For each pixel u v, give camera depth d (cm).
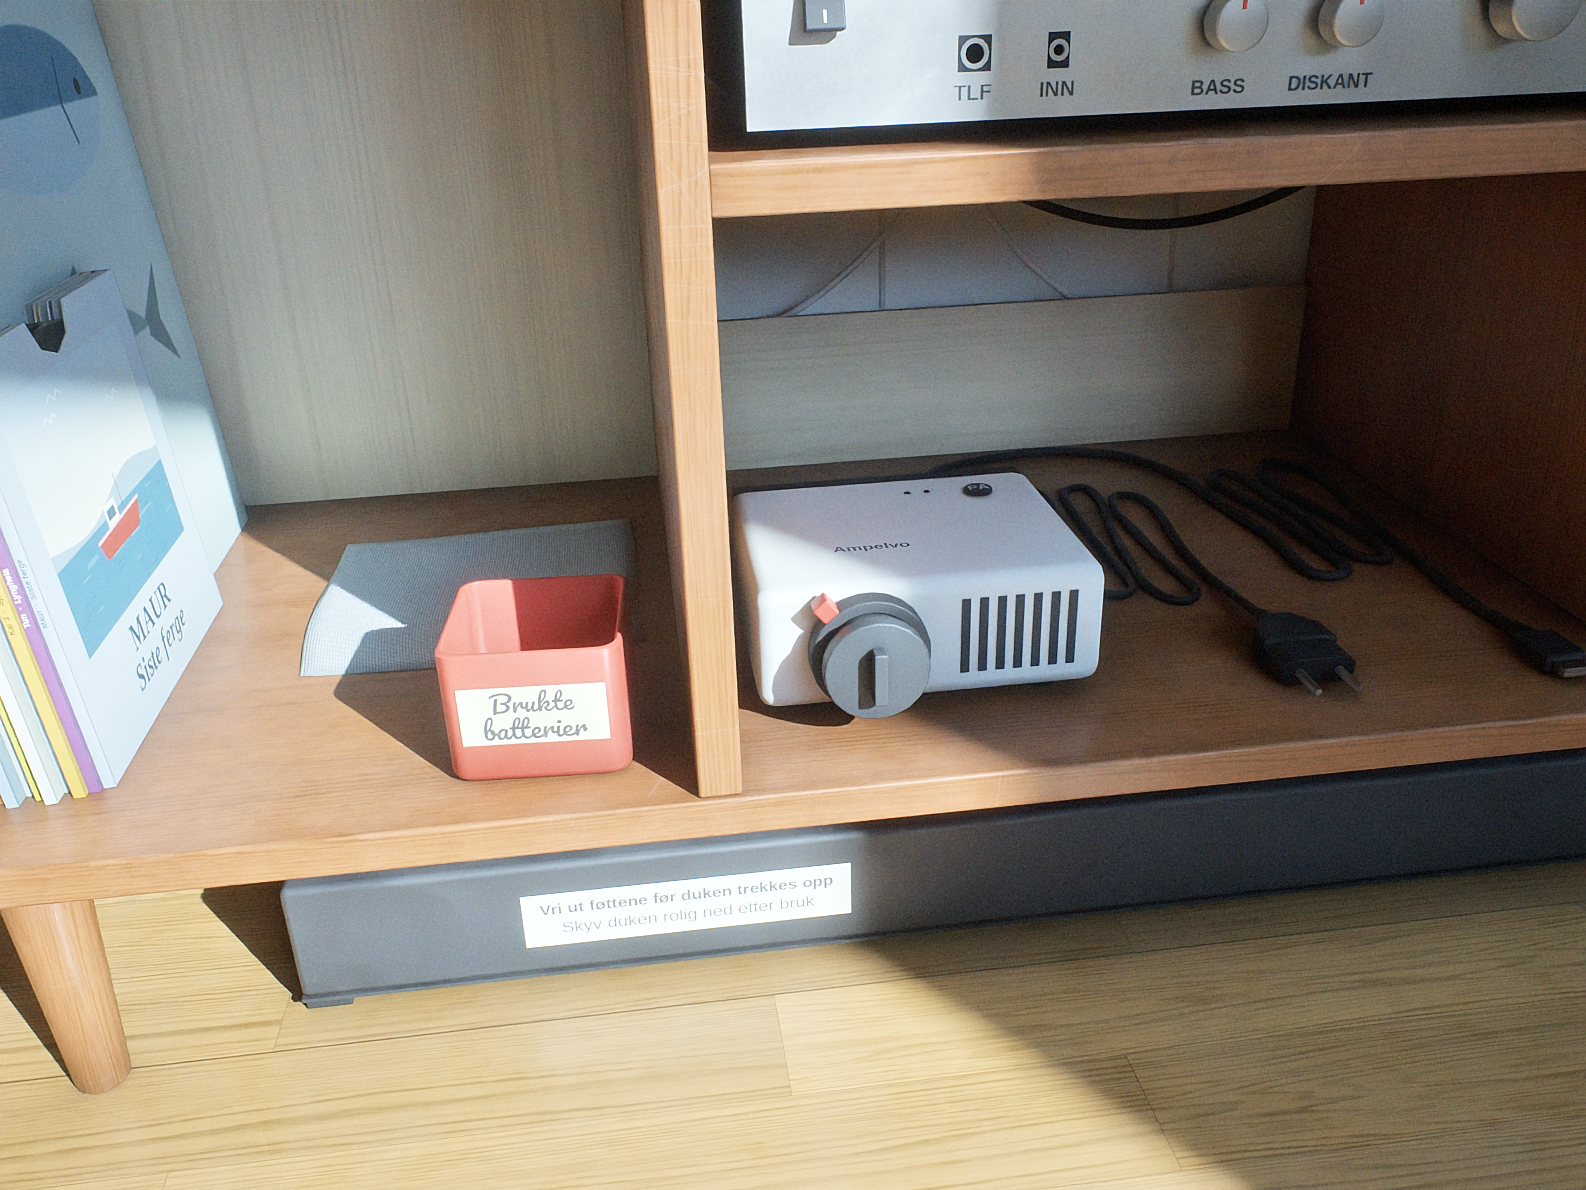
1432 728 57.9
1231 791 67.9
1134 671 63.3
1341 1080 59.8
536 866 64.2
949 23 46.3
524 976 66.6
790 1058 62.1
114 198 70.9
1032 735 58.4
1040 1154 56.6
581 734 55.5
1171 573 73.1
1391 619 67.3
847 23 45.8
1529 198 67.6
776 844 65.3
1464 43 48.8
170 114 77.0
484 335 84.5
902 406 90.0
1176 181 47.7
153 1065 62.9
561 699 54.7
